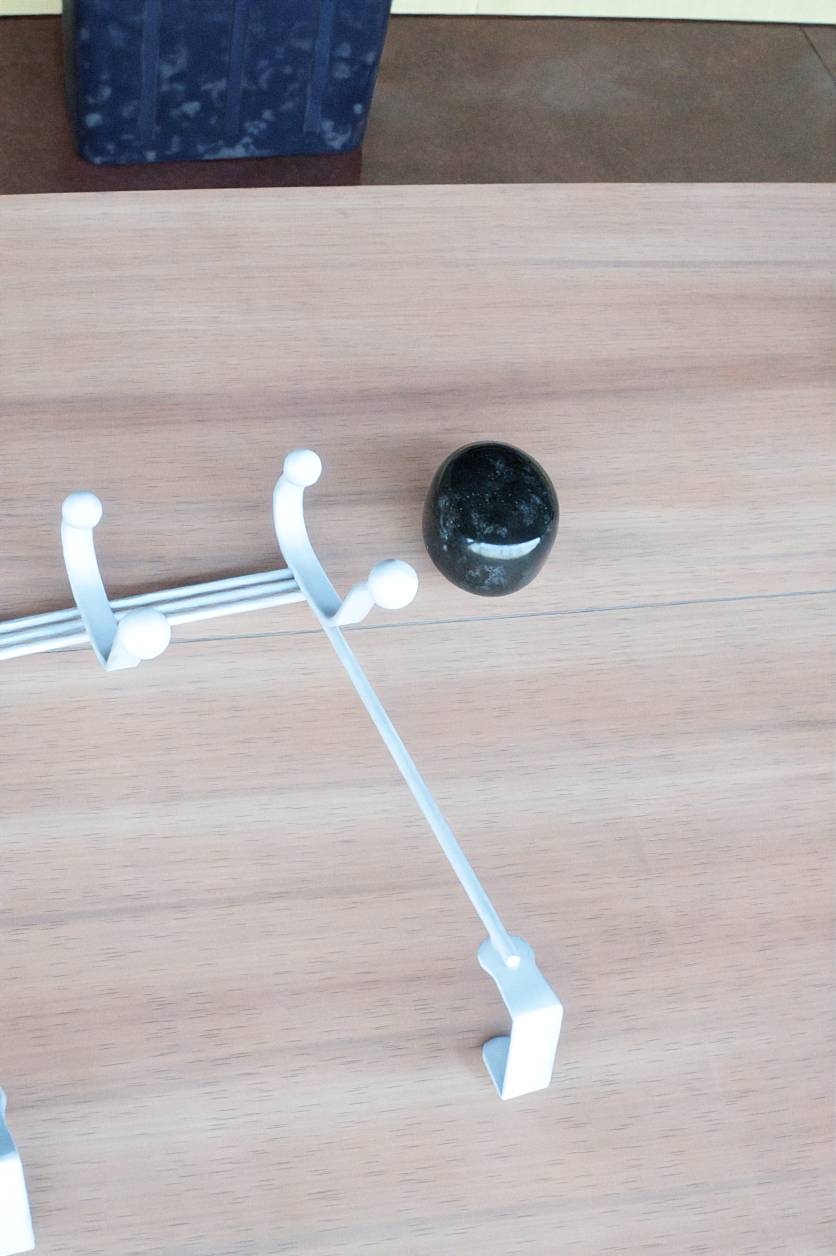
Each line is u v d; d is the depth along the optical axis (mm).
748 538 832
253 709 726
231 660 741
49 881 660
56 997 629
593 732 743
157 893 663
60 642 719
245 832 687
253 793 699
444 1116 620
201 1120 606
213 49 2532
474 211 968
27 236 903
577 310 925
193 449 819
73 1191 582
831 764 750
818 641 795
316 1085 621
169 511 792
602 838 709
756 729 757
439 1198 599
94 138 2610
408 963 659
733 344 925
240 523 793
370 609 771
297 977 649
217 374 854
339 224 944
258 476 813
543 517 764
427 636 765
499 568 757
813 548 834
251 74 2586
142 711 718
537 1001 598
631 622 787
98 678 725
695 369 907
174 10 2460
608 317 924
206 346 866
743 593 808
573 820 712
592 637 778
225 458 818
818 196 1027
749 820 724
